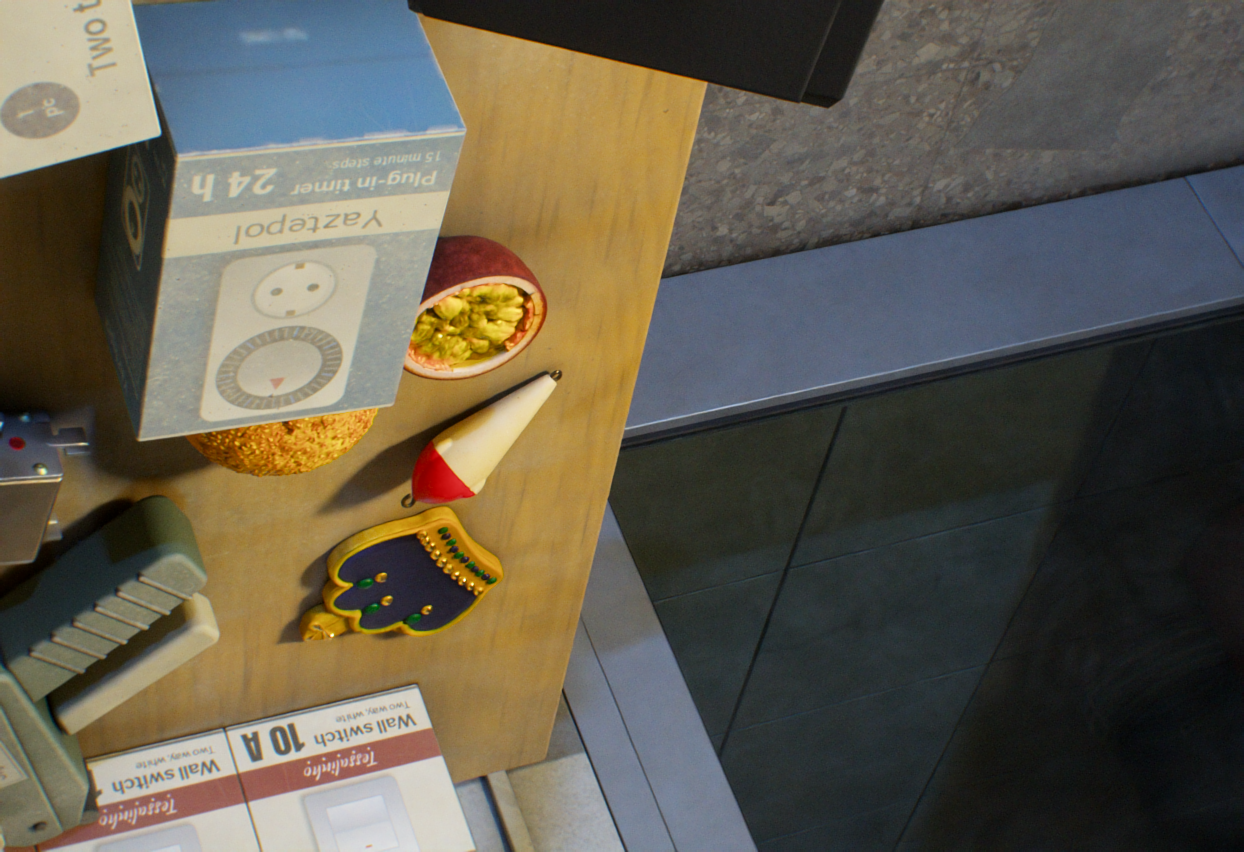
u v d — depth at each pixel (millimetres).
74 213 733
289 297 708
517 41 743
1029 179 2348
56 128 623
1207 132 2397
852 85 2124
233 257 683
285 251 690
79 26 597
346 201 681
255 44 675
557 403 916
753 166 2167
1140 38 2225
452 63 740
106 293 749
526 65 753
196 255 676
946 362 2237
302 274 702
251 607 955
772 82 226
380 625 986
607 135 796
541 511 976
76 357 789
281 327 718
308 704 1036
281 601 959
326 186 673
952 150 2261
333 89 671
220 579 930
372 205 687
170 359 710
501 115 768
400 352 749
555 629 1063
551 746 1903
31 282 751
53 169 714
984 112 2229
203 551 910
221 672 987
